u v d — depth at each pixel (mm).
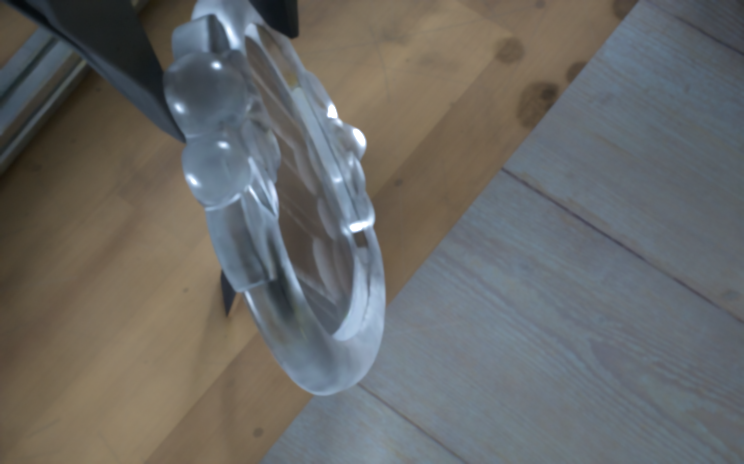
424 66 491
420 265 451
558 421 419
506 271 446
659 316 434
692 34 489
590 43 491
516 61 489
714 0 496
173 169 476
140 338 444
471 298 442
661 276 441
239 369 436
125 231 465
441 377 429
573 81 482
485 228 454
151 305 450
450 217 459
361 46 497
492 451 416
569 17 498
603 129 471
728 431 414
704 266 442
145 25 509
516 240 451
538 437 417
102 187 474
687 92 476
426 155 472
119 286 454
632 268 443
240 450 422
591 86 480
